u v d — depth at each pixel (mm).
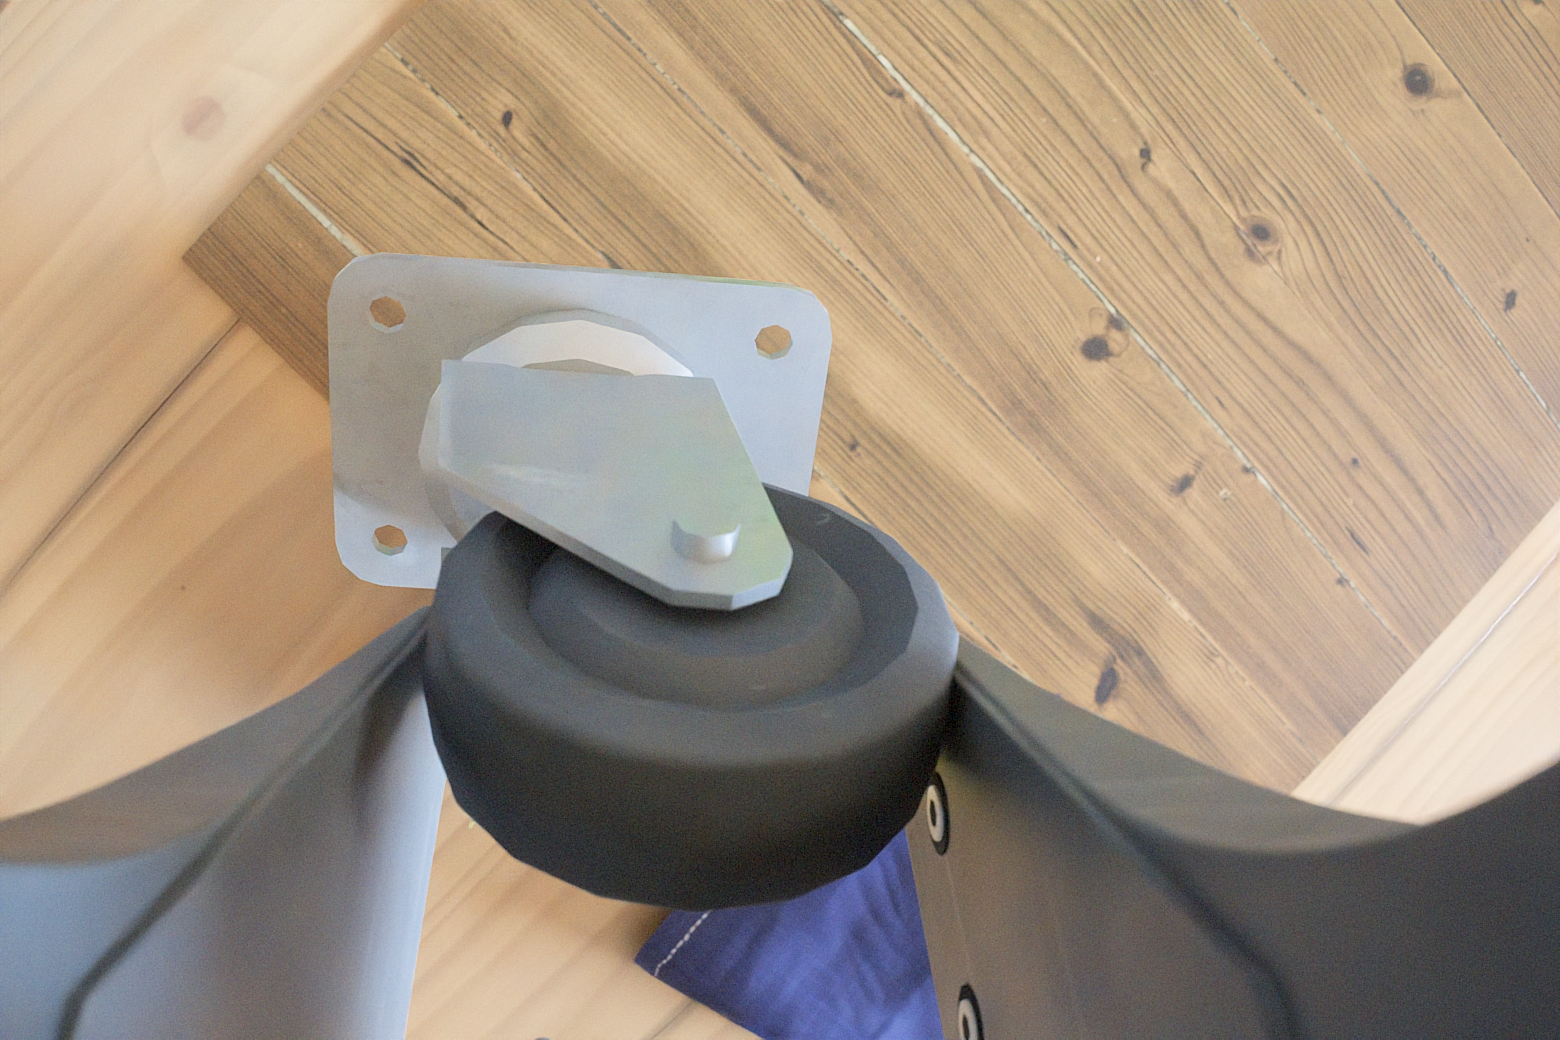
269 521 375
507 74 364
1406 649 425
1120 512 405
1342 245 402
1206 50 387
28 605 369
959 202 385
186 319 364
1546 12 400
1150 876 73
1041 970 93
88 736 377
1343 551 417
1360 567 418
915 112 380
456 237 369
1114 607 409
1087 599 408
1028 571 404
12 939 51
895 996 388
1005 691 110
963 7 377
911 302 387
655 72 369
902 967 391
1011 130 384
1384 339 408
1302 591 417
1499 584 429
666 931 389
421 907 129
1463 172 404
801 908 393
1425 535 420
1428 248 406
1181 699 417
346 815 101
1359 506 415
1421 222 404
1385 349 409
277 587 378
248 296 363
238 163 360
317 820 93
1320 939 55
